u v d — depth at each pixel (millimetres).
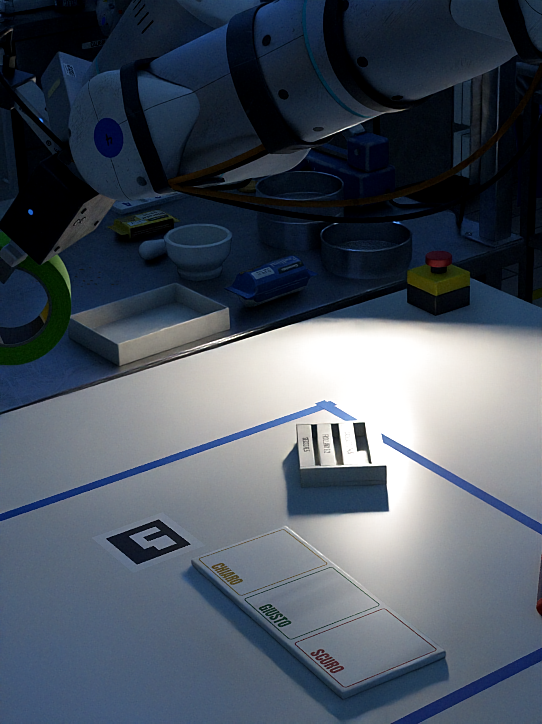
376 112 1125
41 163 1411
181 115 1170
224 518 1867
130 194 1212
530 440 2017
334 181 2781
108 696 1562
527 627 1644
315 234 2704
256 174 1320
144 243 2681
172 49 1312
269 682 1574
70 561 1792
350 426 2012
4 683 1588
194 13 1291
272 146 1149
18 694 1571
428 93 1102
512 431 2041
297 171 2809
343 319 2388
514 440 2018
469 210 5408
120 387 2201
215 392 2176
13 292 2588
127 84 1188
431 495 1899
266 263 2666
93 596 1726
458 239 2737
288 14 1114
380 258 2571
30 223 1441
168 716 1530
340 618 1656
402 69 1072
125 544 1821
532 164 3530
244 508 1886
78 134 1226
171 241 2593
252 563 1760
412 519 1850
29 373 2302
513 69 2603
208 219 2875
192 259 2574
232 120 1155
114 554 1802
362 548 1796
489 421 2068
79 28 4283
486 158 2665
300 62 1104
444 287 2377
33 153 4312
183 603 1707
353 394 2155
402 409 2109
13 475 1981
